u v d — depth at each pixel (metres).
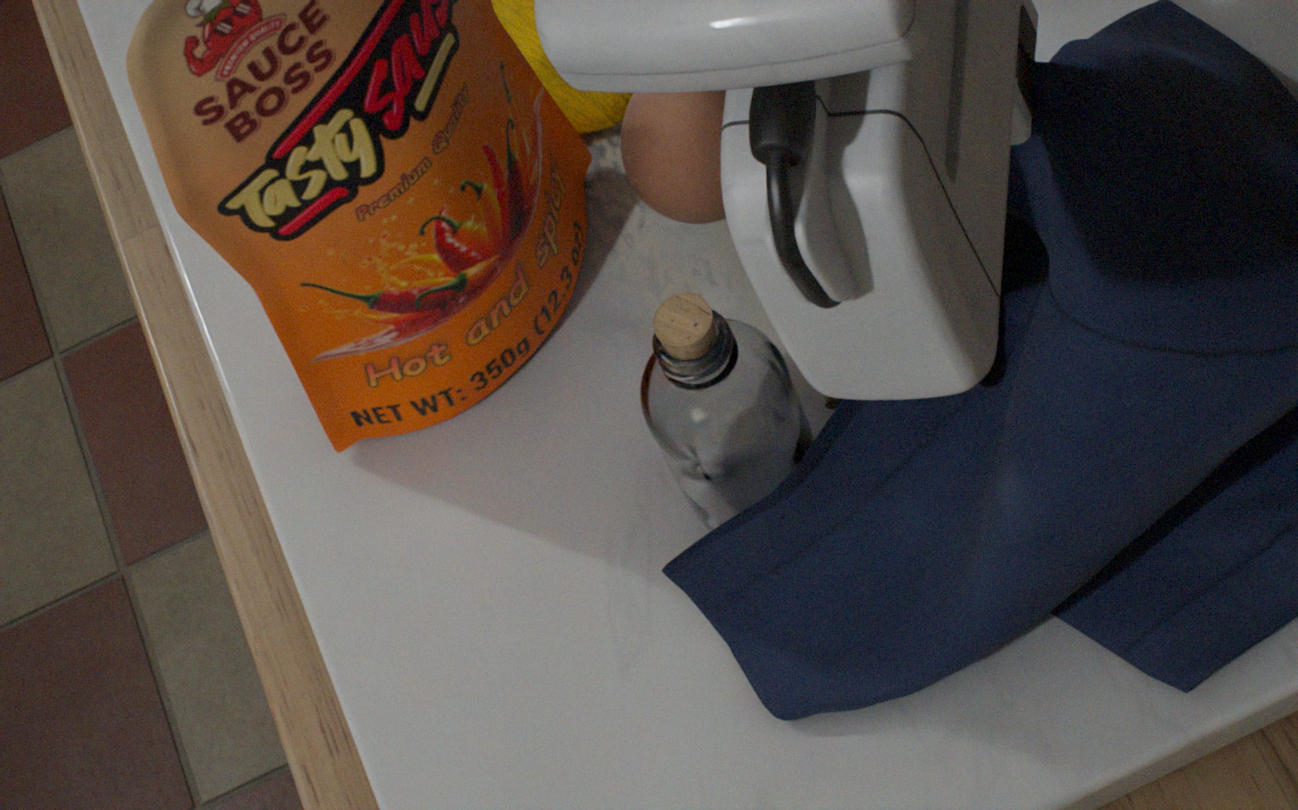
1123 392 0.623
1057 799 0.669
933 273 0.468
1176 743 0.668
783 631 0.702
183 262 0.818
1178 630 0.676
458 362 0.743
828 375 0.499
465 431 0.764
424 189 0.690
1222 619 0.675
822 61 0.415
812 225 0.447
